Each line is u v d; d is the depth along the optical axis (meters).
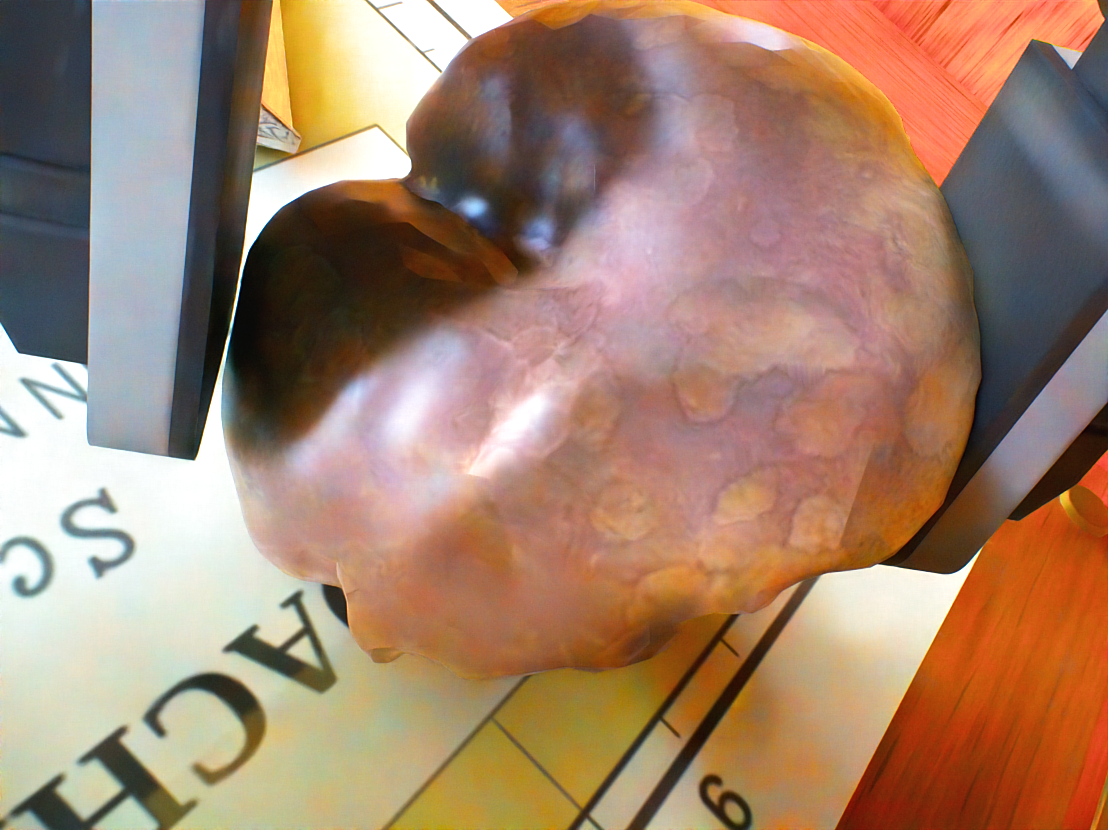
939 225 0.080
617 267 0.076
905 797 0.111
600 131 0.081
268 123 0.114
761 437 0.074
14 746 0.076
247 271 0.089
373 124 0.132
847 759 0.110
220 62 0.058
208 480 0.095
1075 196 0.075
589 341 0.074
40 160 0.066
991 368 0.080
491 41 0.090
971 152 0.088
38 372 0.093
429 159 0.092
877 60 0.213
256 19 0.066
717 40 0.083
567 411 0.073
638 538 0.074
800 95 0.080
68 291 0.072
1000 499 0.085
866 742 0.112
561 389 0.073
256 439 0.084
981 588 0.135
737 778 0.102
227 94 0.059
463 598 0.078
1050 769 0.123
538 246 0.082
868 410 0.074
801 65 0.082
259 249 0.088
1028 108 0.082
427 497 0.077
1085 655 0.137
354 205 0.089
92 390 0.072
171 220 0.064
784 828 0.102
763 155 0.077
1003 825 0.115
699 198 0.076
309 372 0.081
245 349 0.086
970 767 0.117
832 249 0.076
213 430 0.098
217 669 0.086
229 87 0.059
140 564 0.088
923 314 0.076
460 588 0.078
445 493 0.076
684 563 0.074
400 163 0.130
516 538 0.076
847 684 0.116
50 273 0.071
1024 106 0.083
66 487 0.089
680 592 0.075
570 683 0.100
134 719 0.081
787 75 0.081
